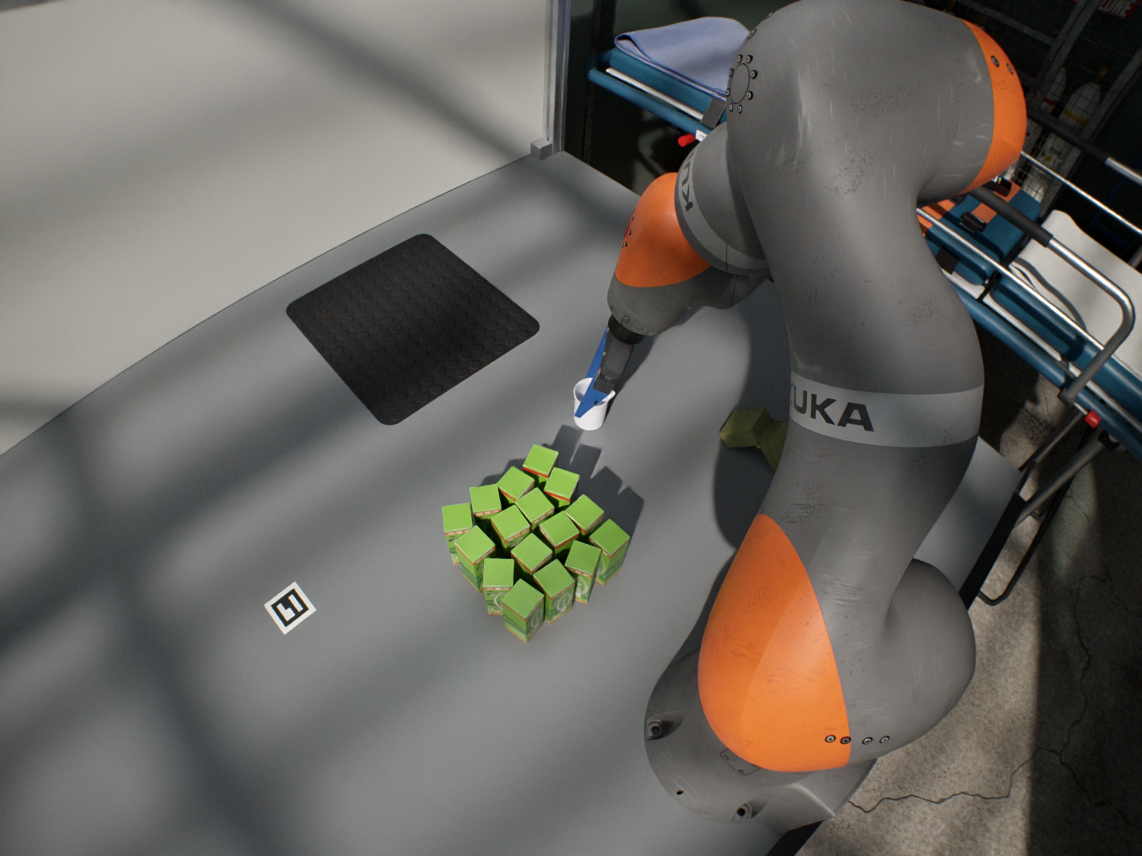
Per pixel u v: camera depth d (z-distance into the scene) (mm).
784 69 309
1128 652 1586
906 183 323
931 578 449
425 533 923
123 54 728
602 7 1765
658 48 1425
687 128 1368
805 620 398
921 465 364
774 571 418
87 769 675
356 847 668
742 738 430
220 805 676
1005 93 311
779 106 317
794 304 385
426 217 1347
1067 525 1858
